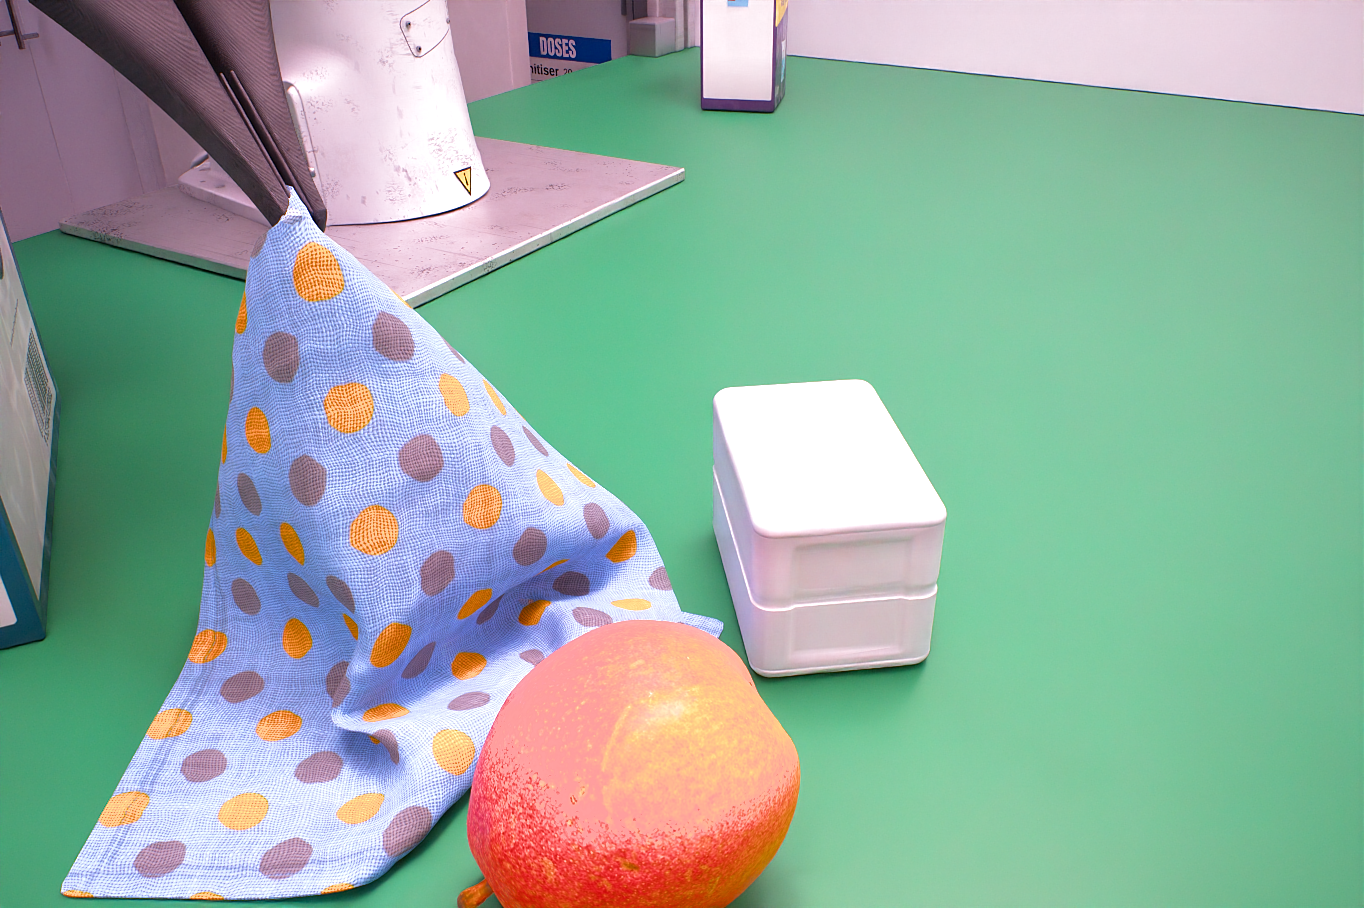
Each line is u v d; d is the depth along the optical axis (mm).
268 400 308
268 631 362
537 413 511
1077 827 300
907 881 286
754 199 786
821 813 306
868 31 1186
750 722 245
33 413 449
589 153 897
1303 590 389
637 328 593
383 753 323
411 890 286
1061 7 1077
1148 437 485
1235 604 383
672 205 777
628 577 394
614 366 553
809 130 953
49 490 444
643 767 234
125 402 527
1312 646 363
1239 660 358
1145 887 283
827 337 580
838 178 828
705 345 574
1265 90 1017
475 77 1492
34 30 2163
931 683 351
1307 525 424
